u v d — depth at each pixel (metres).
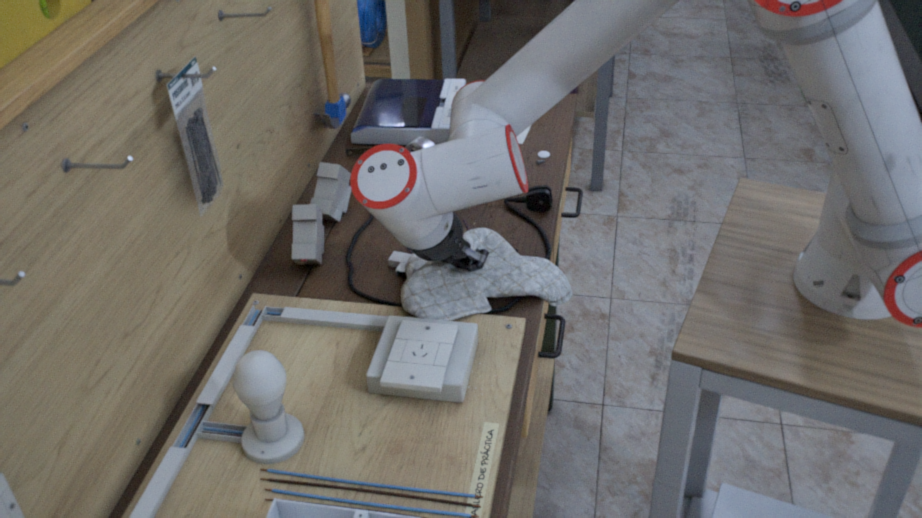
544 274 1.303
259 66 1.307
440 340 1.129
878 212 0.958
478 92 1.076
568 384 2.351
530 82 1.036
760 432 2.199
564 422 2.245
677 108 3.564
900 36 3.644
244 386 0.975
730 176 3.145
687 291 2.643
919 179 0.929
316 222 1.334
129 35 0.962
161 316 1.079
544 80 1.031
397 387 1.075
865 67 0.855
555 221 1.451
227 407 1.105
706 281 1.251
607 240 2.862
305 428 1.073
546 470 2.125
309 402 1.107
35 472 0.863
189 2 1.087
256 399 0.979
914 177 0.926
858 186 0.948
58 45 0.861
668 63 3.899
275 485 1.006
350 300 1.293
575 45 1.007
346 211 1.481
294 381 1.138
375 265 1.359
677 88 3.704
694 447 1.792
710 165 3.208
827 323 1.173
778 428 2.207
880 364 1.110
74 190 0.887
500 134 0.993
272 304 1.263
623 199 3.050
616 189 3.102
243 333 1.199
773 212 1.382
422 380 1.073
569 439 2.199
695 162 3.228
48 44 0.864
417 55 2.856
